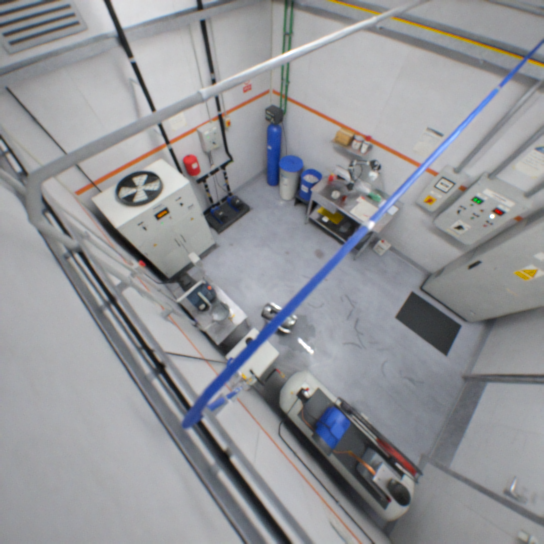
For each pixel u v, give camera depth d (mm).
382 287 3441
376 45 2086
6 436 243
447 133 2159
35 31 1426
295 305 505
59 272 680
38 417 291
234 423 998
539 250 1968
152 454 421
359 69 2322
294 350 3004
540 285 2147
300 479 1181
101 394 430
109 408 419
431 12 1701
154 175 2522
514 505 1511
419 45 1880
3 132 1072
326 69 2553
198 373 1146
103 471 311
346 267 3595
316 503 1072
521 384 2190
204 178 3193
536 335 2368
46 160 1935
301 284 3449
